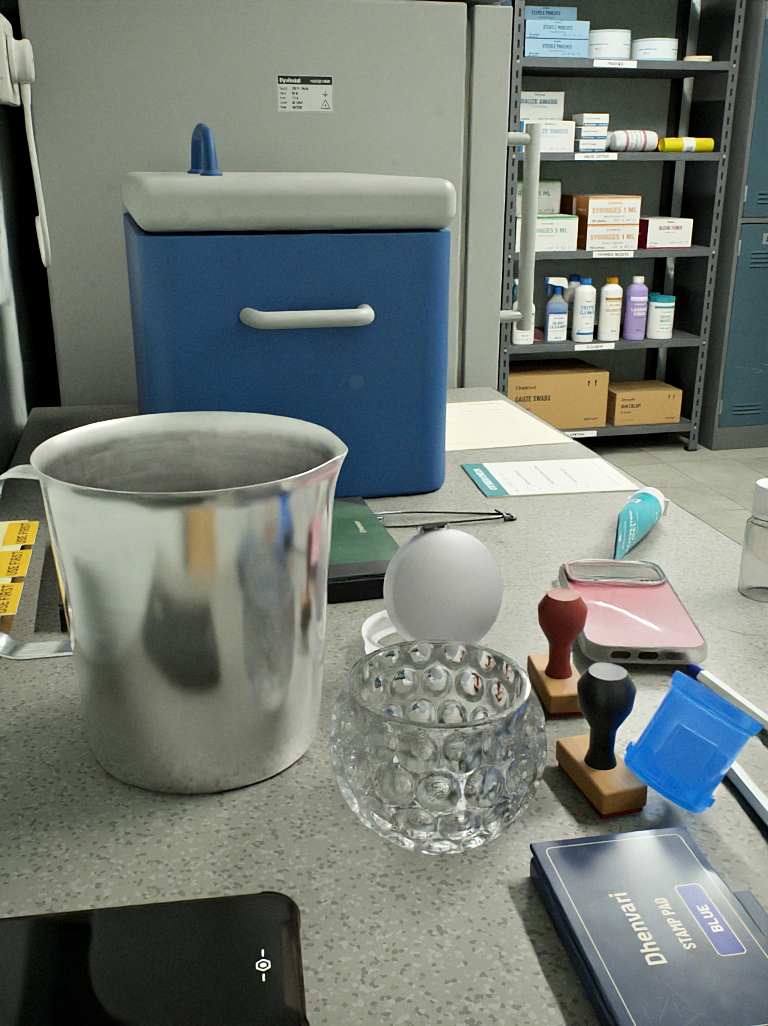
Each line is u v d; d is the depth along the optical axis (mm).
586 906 404
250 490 444
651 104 4328
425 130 1332
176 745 485
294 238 843
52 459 512
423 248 874
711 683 596
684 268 4493
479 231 1390
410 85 1310
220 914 406
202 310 842
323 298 865
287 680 497
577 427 4255
